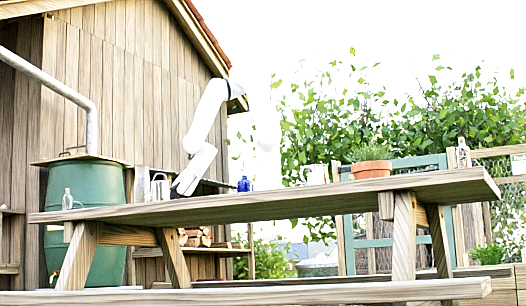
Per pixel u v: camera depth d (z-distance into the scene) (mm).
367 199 1994
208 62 6788
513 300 3432
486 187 1834
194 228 5589
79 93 4821
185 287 2841
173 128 6039
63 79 4667
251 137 6970
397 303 1581
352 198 1944
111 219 2293
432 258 5881
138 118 5519
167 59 6088
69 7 4600
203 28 6428
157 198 2126
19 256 4220
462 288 1265
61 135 4575
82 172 4043
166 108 5966
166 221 2483
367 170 2247
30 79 4507
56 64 4613
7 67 4644
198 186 6339
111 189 4121
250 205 2001
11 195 4411
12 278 4285
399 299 1319
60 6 4482
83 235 2255
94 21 5096
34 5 4231
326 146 7118
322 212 2383
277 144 2382
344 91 7364
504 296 3457
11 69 4619
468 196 2070
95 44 5076
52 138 4462
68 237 2269
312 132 7388
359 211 2415
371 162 2240
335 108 7558
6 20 4729
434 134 7463
